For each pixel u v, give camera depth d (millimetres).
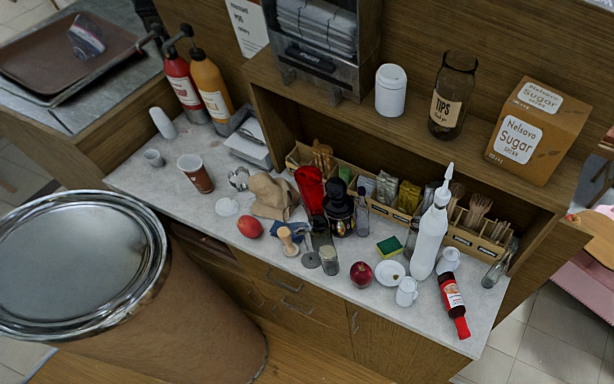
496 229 875
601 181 2447
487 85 669
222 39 845
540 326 1935
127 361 963
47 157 1002
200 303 1031
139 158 954
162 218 1125
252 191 905
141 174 933
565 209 666
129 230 858
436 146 685
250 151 944
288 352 1715
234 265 1173
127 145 937
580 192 2380
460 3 575
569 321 1969
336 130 942
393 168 973
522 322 1934
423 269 831
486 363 1812
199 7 796
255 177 882
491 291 913
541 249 1022
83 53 907
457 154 683
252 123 985
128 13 1031
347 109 698
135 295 805
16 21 2420
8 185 1856
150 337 907
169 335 958
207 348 1154
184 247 1178
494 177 673
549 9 532
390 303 866
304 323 1364
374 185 941
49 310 759
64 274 795
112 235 847
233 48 854
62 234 833
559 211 676
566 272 1705
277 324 1637
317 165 948
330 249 798
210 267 1237
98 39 935
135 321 827
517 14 555
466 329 806
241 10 755
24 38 913
